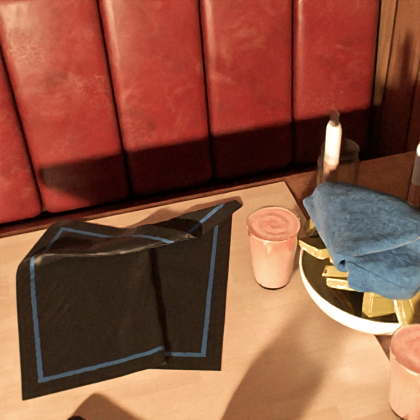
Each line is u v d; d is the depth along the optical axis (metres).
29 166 1.595
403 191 1.238
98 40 1.464
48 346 0.981
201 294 1.050
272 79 1.625
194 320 1.008
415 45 1.511
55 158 1.590
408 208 0.895
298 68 1.634
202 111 1.627
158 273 1.091
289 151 1.761
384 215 0.899
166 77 1.549
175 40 1.505
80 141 1.582
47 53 1.446
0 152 1.545
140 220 1.201
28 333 1.003
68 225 1.197
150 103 1.575
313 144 1.764
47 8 1.394
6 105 1.489
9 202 1.623
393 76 1.645
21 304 1.050
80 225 1.196
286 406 0.885
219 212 1.200
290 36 1.581
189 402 0.896
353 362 0.936
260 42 1.563
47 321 1.020
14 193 1.613
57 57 1.457
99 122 1.568
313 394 0.897
